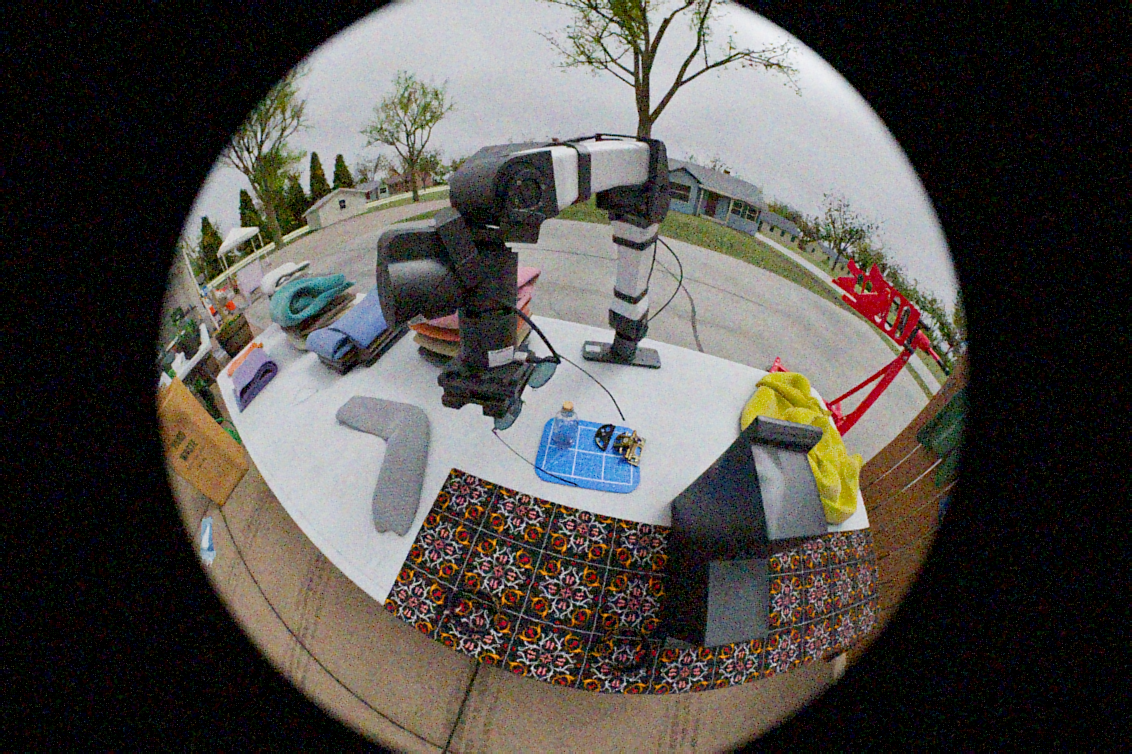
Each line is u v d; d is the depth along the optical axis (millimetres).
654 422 471
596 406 493
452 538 293
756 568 176
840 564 205
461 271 154
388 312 142
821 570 213
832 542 244
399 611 198
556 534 314
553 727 318
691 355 641
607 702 403
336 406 432
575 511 341
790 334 2456
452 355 497
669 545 301
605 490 366
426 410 455
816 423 402
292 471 299
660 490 368
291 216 23146
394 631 516
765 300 3226
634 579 267
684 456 415
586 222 5970
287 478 285
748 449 195
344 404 419
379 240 126
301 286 478
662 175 246
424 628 191
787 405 473
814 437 174
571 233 4725
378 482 316
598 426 455
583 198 201
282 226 21580
